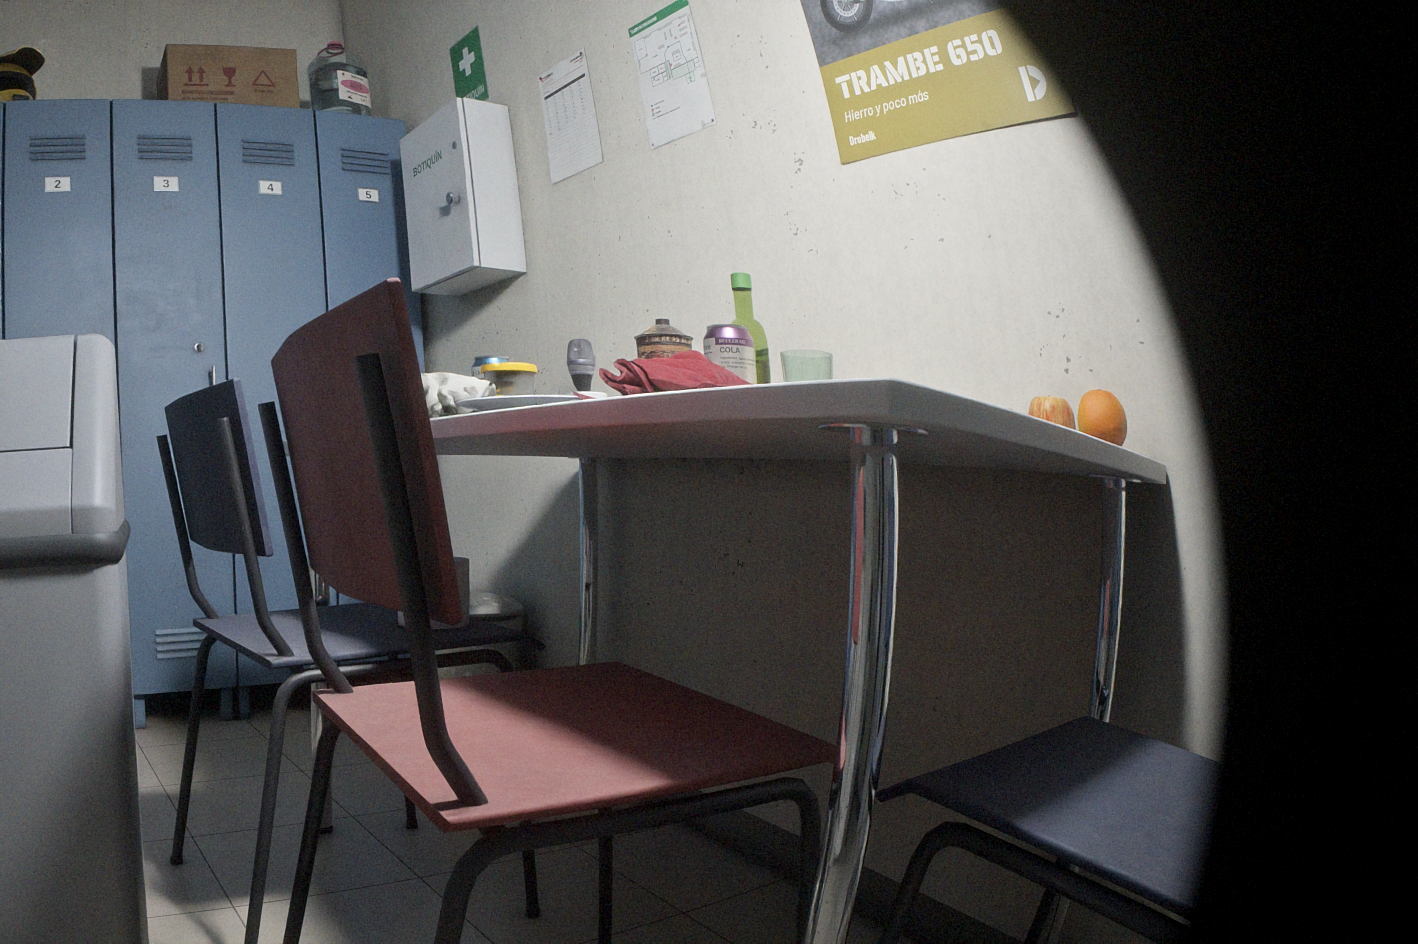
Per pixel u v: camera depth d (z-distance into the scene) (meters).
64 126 2.264
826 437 0.673
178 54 2.398
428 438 0.576
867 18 0.858
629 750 0.722
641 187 1.557
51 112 2.248
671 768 0.666
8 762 0.917
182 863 1.666
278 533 2.585
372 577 0.712
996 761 0.563
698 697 0.865
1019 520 0.849
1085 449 0.499
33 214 2.293
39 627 0.897
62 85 2.689
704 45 1.250
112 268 2.366
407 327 0.562
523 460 2.188
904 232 0.953
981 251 0.816
